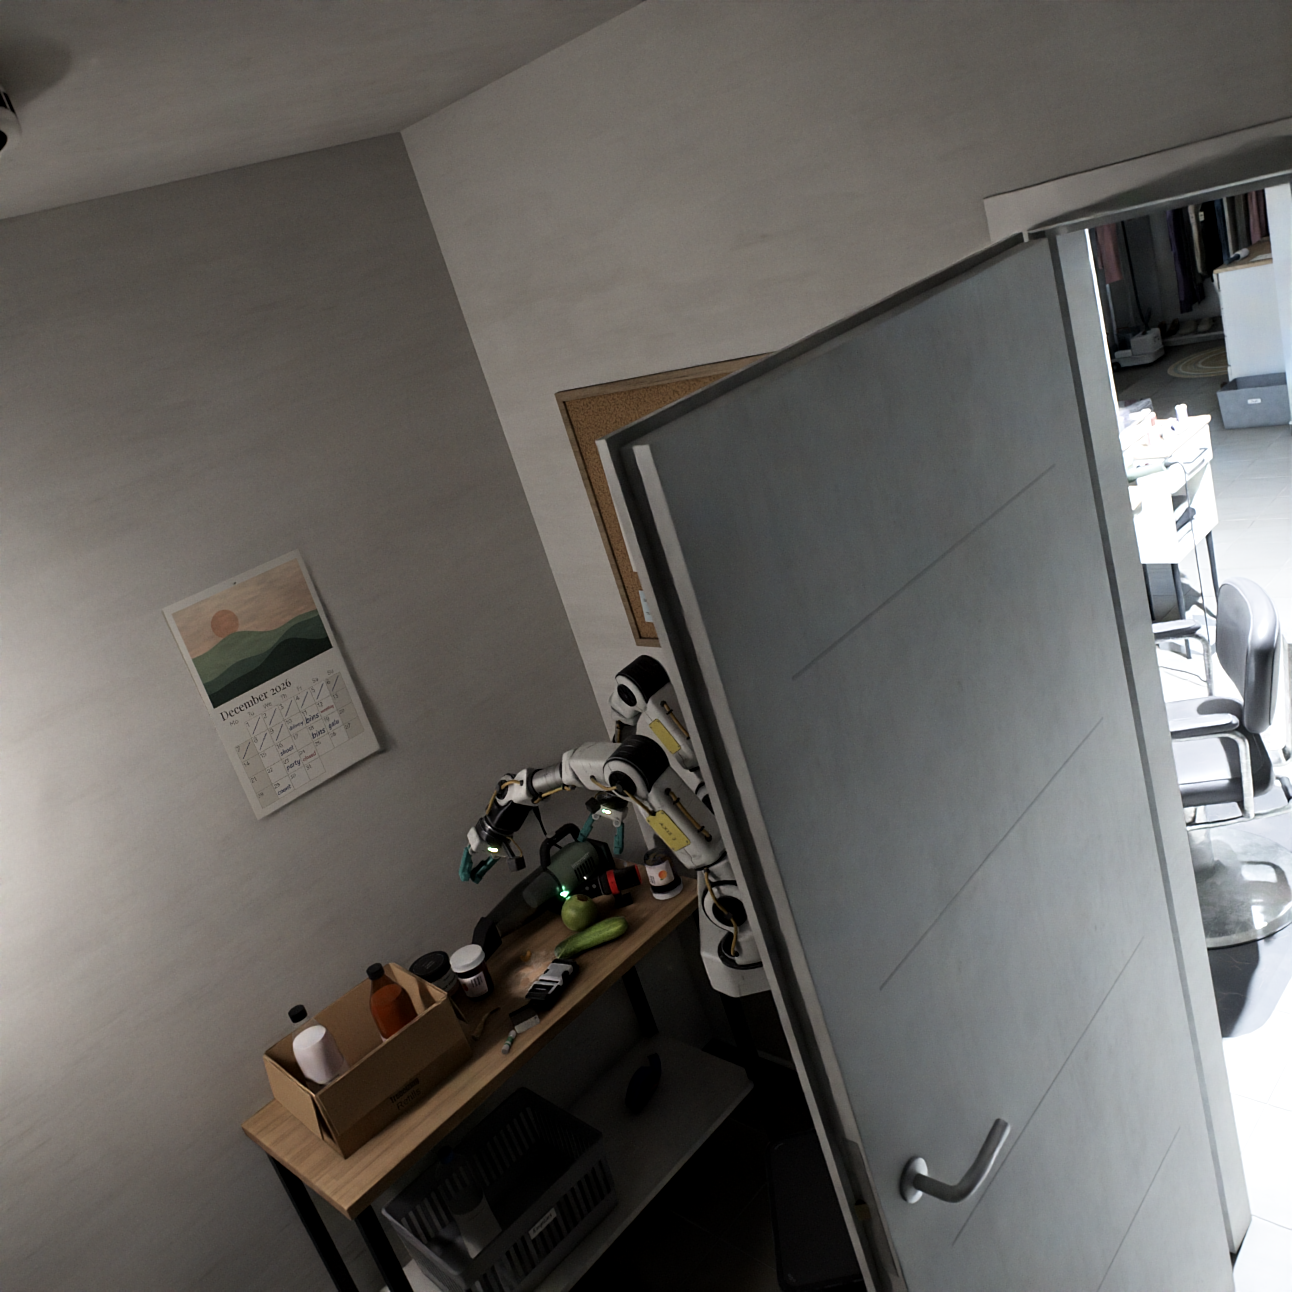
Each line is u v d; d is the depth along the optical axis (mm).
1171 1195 1988
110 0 1056
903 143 1722
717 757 1187
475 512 2648
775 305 2010
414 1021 2195
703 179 1996
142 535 2143
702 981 3176
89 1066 2117
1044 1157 1646
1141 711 1913
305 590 2367
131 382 2119
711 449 1112
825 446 1240
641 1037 3077
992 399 1490
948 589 1425
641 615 2627
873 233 1821
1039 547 1591
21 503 2002
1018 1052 1583
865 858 1313
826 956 1264
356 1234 2512
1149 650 1925
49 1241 2082
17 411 1991
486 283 2503
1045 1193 1651
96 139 1599
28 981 2041
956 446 1430
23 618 2011
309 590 2373
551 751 2829
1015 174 1631
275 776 2337
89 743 2094
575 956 2502
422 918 2595
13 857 2016
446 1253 2568
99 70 1269
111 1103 2147
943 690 1423
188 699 2214
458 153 2383
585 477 2537
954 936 1456
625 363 2323
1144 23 1440
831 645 1257
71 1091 2098
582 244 2258
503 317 2515
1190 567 5354
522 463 2698
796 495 1207
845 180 1814
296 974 2391
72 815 2080
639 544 1103
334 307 2388
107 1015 2135
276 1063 2204
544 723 2811
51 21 1060
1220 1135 2224
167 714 2188
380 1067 2149
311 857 2403
